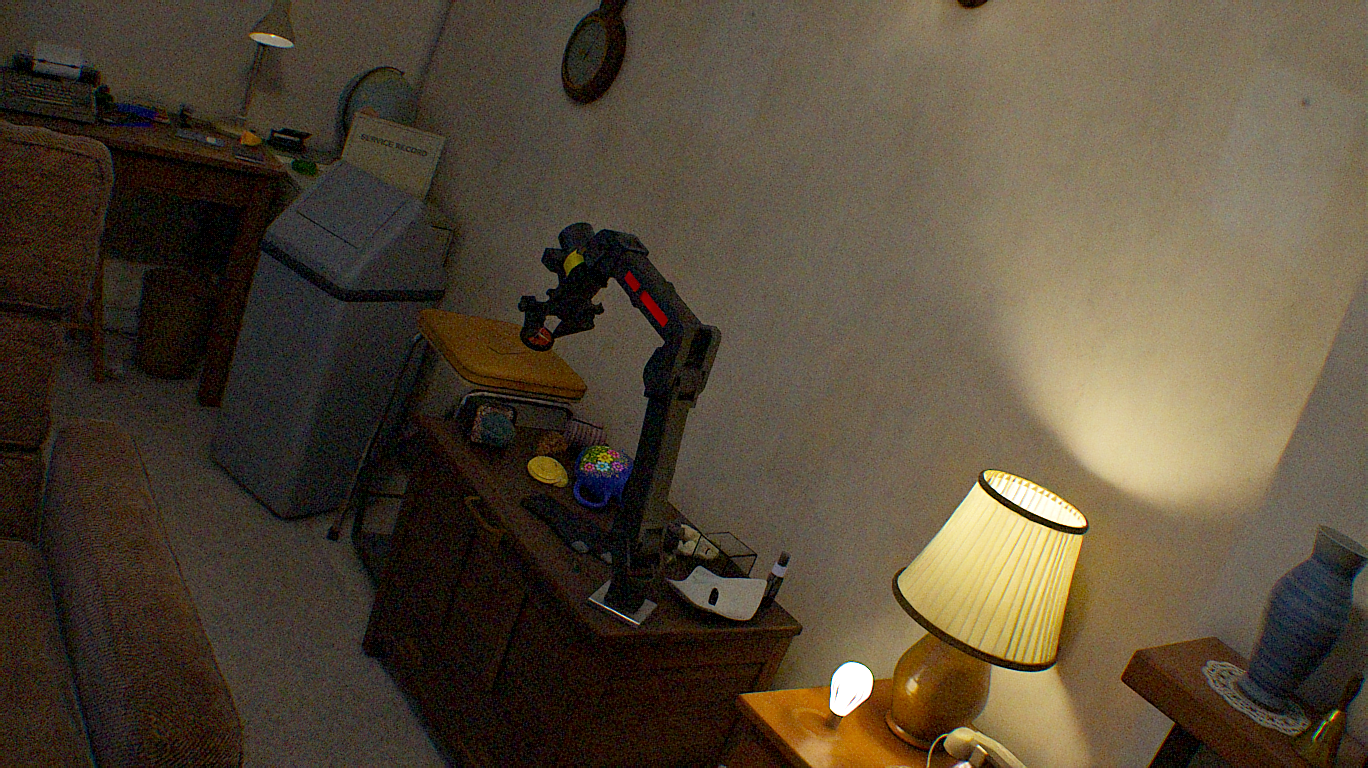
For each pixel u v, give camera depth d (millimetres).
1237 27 1594
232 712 1209
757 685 2085
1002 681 1829
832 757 1591
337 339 2683
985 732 1841
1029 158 1892
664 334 1800
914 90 2100
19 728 1164
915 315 2054
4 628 1305
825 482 2179
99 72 2902
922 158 2073
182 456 2894
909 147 2099
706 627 1921
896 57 2140
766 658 2063
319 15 3382
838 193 2226
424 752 2204
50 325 1522
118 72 3084
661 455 1807
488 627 2073
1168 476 1644
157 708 1143
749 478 2335
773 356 2318
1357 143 1435
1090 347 1773
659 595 1967
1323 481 1178
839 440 2163
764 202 2382
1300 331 1495
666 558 2092
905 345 2065
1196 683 1090
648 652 1874
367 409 2893
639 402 2628
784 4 2394
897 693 1699
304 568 2656
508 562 2028
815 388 2223
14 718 1174
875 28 2188
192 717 1156
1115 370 1734
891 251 2111
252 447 2838
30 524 1576
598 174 2846
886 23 2167
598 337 2772
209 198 2982
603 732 1915
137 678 1179
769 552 2271
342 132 3612
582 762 1921
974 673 1655
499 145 3239
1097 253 1776
